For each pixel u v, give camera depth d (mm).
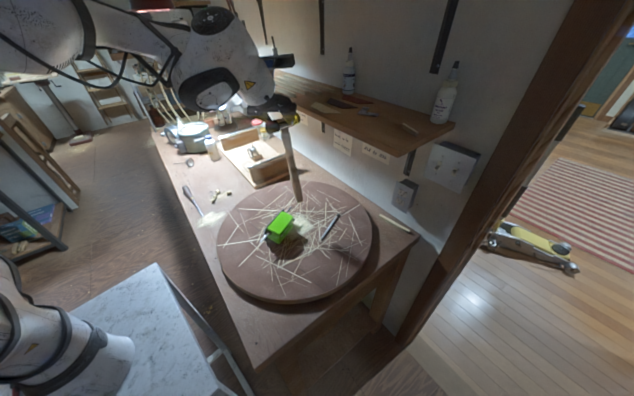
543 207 2180
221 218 983
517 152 521
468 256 805
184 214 2330
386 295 1088
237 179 1201
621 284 1590
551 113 451
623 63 3200
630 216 2048
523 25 444
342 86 898
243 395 1222
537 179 2508
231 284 745
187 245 2020
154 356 565
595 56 391
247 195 1095
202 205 1053
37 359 389
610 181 2429
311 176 1193
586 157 2804
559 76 423
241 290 724
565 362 1271
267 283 717
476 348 1339
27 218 1770
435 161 659
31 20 253
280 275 737
